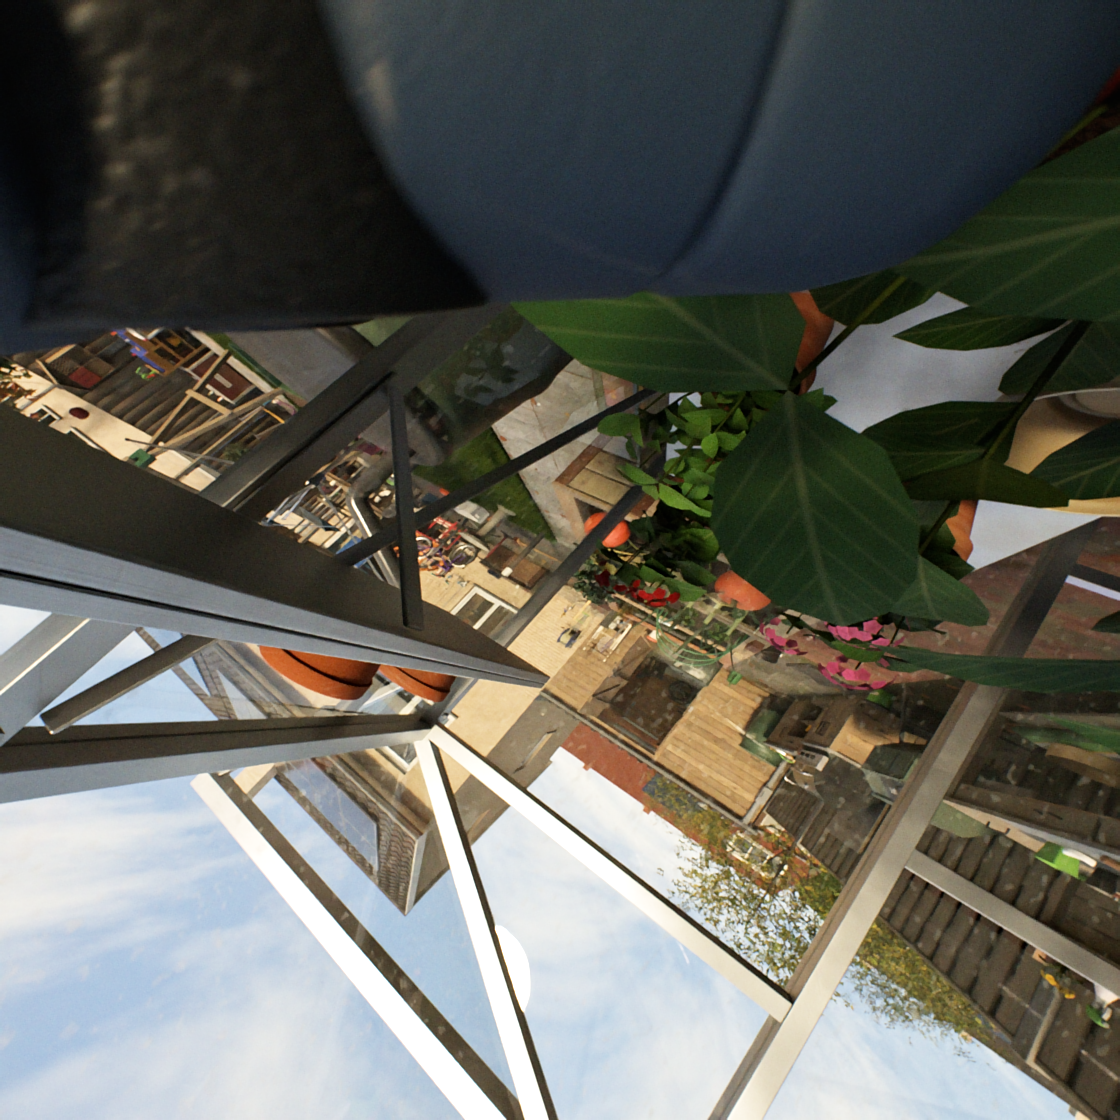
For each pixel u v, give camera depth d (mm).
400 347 332
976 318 201
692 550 658
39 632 273
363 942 737
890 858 624
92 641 279
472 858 738
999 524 579
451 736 815
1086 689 126
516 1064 603
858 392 517
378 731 672
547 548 6671
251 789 12023
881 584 102
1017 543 591
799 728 5736
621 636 8080
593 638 8289
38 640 270
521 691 8195
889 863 622
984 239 59
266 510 311
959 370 434
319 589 202
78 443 203
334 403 317
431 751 808
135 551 108
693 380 96
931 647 2772
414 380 347
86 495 130
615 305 84
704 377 94
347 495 675
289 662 282
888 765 3076
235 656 9459
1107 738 95
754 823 6657
